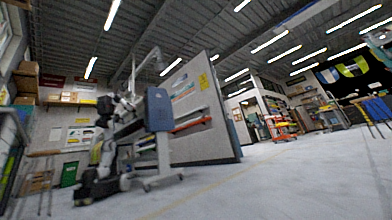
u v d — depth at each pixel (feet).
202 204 3.646
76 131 17.486
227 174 6.406
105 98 8.211
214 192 4.370
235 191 4.113
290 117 30.449
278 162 6.855
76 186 13.169
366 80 27.249
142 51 18.380
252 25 17.582
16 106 11.489
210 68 11.906
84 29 14.295
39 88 17.058
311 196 2.983
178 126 13.111
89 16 12.889
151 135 17.265
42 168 14.519
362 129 14.941
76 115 18.178
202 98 12.008
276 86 38.749
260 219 2.518
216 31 17.799
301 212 2.492
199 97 12.295
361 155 5.318
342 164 4.692
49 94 16.550
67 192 10.421
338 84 29.965
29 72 10.789
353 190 2.898
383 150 5.421
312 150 8.313
